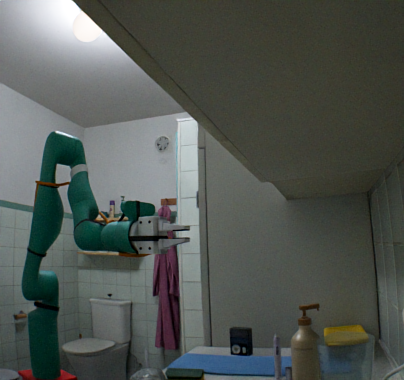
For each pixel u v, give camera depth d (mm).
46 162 900
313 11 229
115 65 2353
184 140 2010
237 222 1187
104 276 2941
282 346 1019
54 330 837
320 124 451
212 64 293
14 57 2106
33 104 2781
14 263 2292
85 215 781
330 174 778
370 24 243
